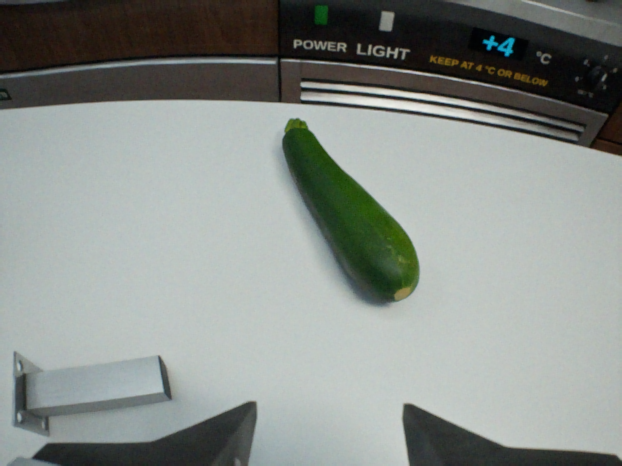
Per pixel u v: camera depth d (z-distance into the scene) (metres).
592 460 0.060
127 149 0.376
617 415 0.240
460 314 0.290
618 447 0.227
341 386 0.258
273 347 0.272
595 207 0.359
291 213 0.336
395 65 0.530
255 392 0.254
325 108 0.417
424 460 0.083
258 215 0.334
